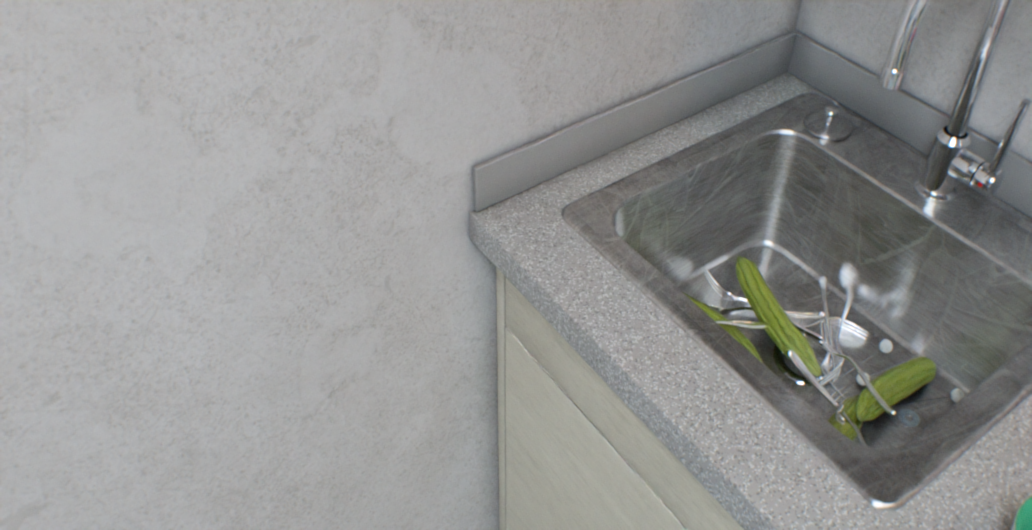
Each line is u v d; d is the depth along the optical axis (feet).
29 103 2.320
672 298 3.212
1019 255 3.442
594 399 3.498
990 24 3.239
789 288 4.129
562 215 3.545
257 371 3.302
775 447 2.755
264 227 2.988
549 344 3.661
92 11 2.301
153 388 3.045
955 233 3.535
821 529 2.550
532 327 3.739
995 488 2.668
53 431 2.883
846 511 2.596
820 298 4.086
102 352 2.846
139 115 2.521
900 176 3.797
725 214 4.116
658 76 3.868
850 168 3.852
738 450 2.743
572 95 3.592
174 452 3.253
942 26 3.687
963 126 3.492
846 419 3.389
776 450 2.747
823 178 3.989
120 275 2.744
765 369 2.977
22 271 2.542
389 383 3.808
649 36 3.697
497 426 4.505
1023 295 3.370
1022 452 2.768
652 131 3.984
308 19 2.694
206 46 2.539
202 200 2.788
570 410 3.715
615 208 3.583
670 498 3.270
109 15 2.332
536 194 3.647
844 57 4.134
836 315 4.009
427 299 3.682
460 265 3.701
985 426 2.822
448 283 3.712
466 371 4.104
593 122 3.702
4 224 2.442
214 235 2.881
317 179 3.022
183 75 2.541
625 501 3.586
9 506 2.926
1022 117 3.291
